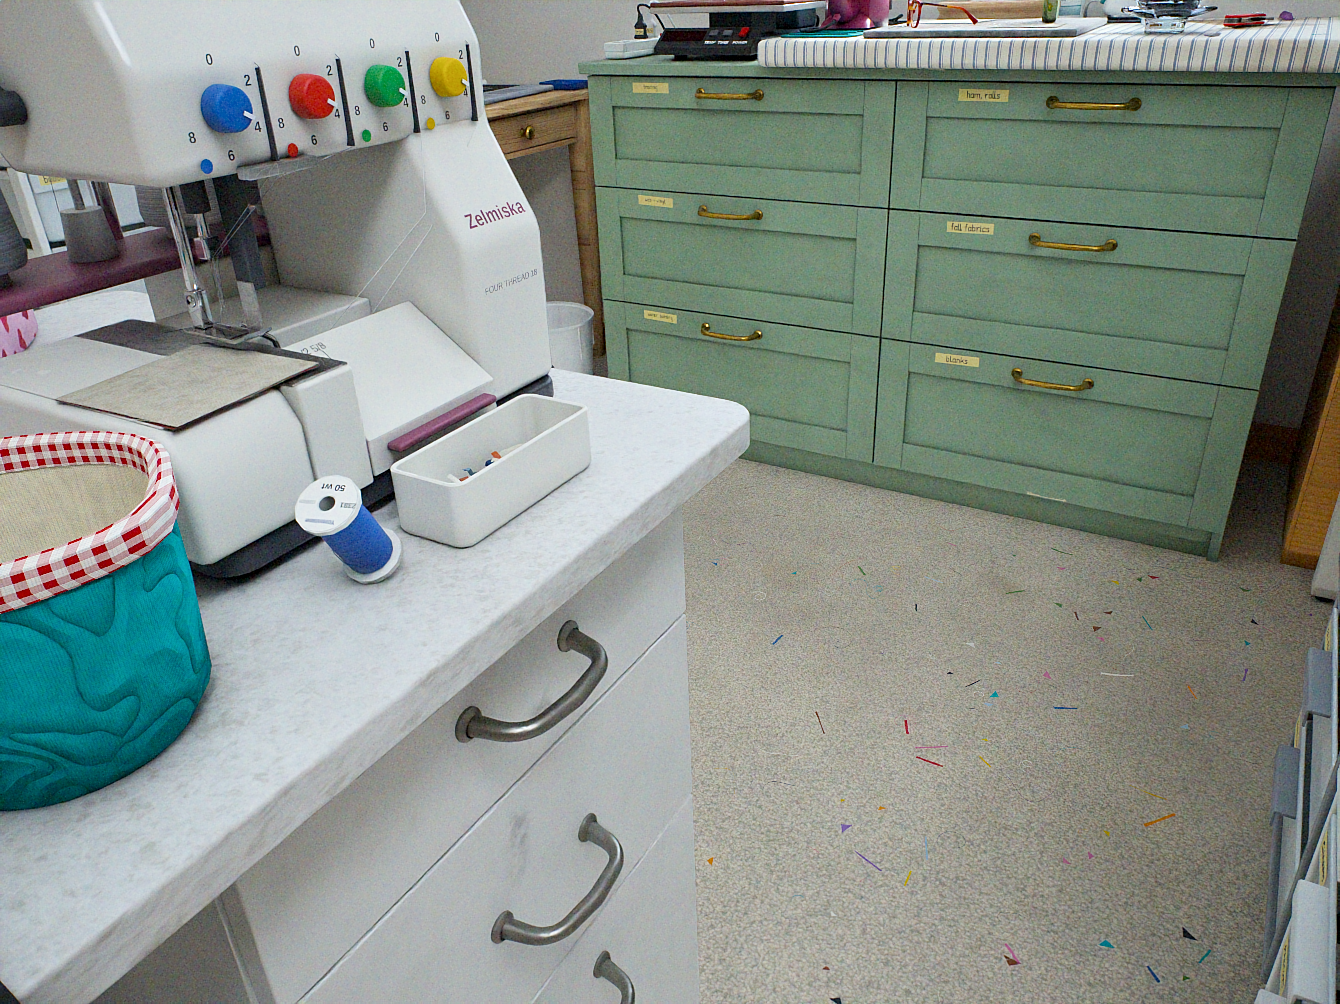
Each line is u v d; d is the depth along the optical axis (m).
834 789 1.394
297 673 0.449
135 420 0.470
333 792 0.411
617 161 2.145
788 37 1.840
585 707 0.679
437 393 0.602
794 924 1.199
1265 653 1.632
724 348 2.216
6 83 0.487
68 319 0.954
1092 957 1.146
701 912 1.219
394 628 0.478
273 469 0.501
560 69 2.752
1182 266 1.681
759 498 2.170
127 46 0.443
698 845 1.313
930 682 1.595
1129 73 1.593
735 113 1.974
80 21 0.440
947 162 1.810
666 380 2.333
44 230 1.770
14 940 0.327
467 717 0.559
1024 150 1.737
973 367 1.938
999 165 1.768
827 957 1.158
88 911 0.336
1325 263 2.046
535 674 0.617
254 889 0.453
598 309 2.948
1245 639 1.667
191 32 0.468
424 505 0.539
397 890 0.543
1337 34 1.476
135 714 0.380
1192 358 1.733
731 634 1.728
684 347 2.268
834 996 1.113
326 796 0.408
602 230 2.238
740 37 1.964
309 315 0.631
